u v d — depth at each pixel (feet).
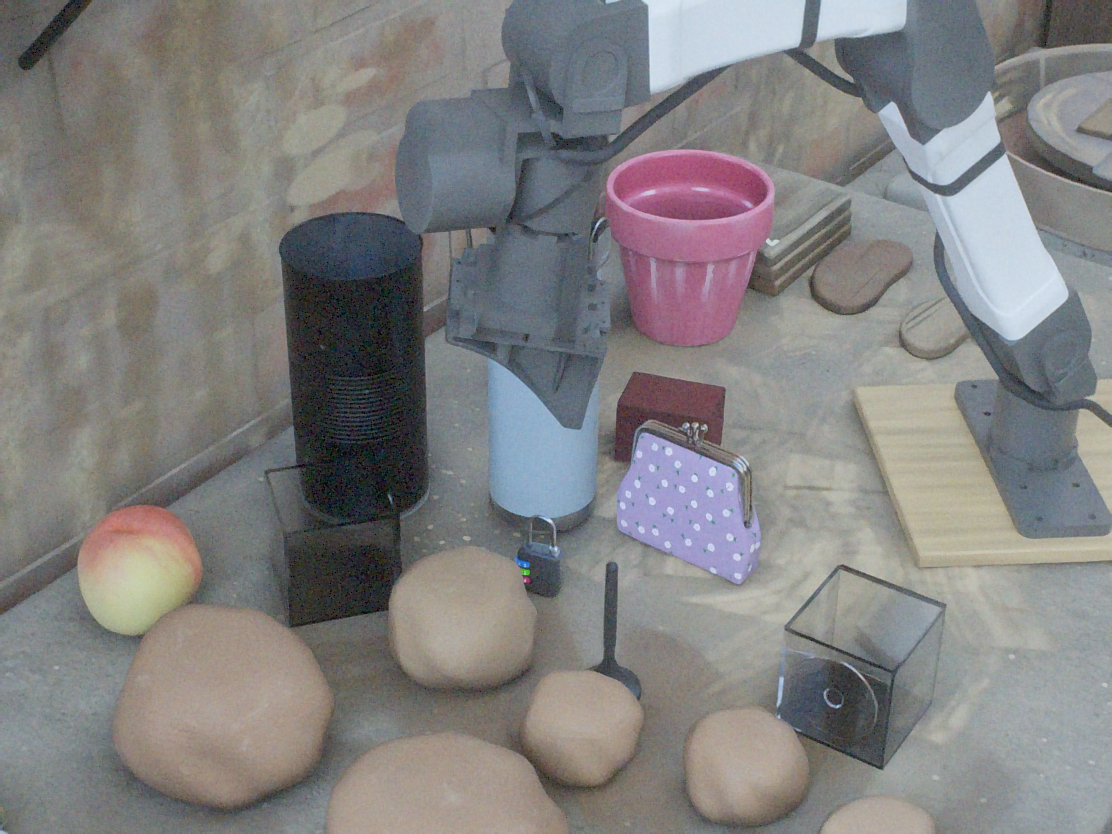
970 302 4.422
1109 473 4.684
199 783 3.629
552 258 3.689
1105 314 5.460
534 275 3.711
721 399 4.733
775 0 3.630
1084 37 8.786
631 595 4.318
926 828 3.482
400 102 5.018
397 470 4.476
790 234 5.553
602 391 5.065
